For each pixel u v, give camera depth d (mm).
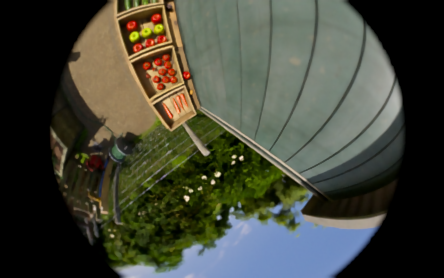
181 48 358
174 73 437
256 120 384
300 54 92
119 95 415
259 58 181
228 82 358
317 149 184
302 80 134
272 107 270
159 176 1563
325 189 175
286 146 312
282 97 215
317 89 112
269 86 226
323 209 158
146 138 1016
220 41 208
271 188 4713
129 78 430
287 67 142
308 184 281
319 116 142
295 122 223
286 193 2679
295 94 175
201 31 204
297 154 275
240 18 96
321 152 172
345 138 83
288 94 193
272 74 190
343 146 92
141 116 824
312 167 225
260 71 213
